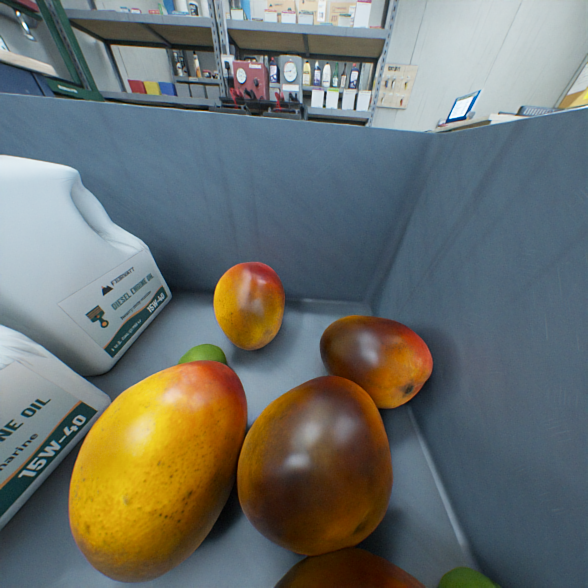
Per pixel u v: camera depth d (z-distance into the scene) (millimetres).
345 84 2434
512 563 137
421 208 297
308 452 123
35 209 186
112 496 111
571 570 111
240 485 134
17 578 141
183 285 425
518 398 146
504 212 175
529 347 144
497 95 2623
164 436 126
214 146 286
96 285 242
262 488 121
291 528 112
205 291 432
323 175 304
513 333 155
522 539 133
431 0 2213
